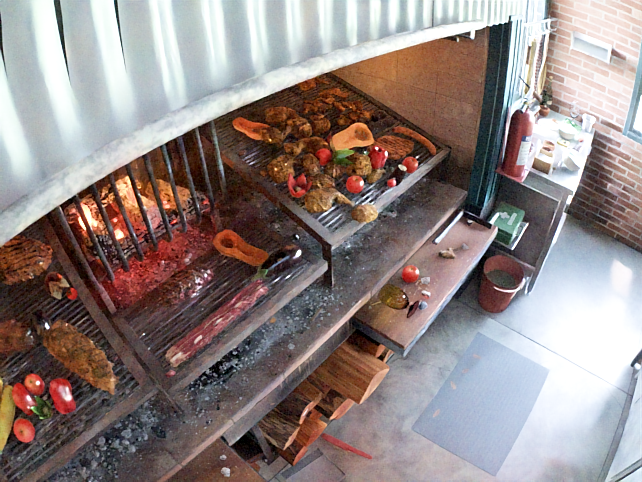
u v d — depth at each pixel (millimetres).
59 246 1199
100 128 441
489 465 1648
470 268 1722
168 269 1678
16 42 289
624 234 2768
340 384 1749
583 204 2974
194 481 1037
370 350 1877
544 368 2040
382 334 1474
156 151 1683
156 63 453
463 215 1963
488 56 1532
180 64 498
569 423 1738
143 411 1158
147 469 1003
